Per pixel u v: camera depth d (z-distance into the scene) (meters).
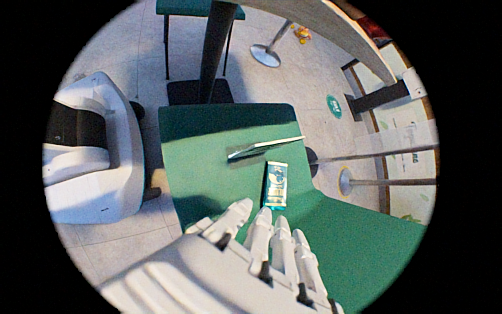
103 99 0.284
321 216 0.272
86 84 0.236
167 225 0.607
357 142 1.429
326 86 1.314
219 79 0.795
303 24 0.064
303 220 0.283
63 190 0.195
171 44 0.708
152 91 0.647
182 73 0.723
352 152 1.334
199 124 0.290
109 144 0.322
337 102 1.351
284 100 0.999
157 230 0.583
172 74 0.699
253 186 0.326
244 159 0.325
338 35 0.072
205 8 0.343
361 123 1.586
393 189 1.425
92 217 0.224
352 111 1.481
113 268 0.442
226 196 0.297
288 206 0.327
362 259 0.133
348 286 0.104
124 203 0.283
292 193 0.358
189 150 0.275
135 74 0.610
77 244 0.380
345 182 1.144
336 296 0.097
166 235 0.596
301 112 1.055
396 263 0.094
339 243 0.183
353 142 1.377
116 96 0.305
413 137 1.040
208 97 0.636
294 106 1.032
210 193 0.283
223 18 0.229
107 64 0.533
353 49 0.089
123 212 0.278
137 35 0.611
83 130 0.195
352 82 1.624
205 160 0.287
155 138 0.637
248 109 0.345
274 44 0.844
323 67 1.393
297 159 0.379
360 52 0.093
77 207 0.209
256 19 1.083
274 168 0.331
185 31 0.756
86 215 0.217
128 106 0.369
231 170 0.309
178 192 0.253
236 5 0.201
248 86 0.888
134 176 0.341
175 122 0.267
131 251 0.508
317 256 0.175
